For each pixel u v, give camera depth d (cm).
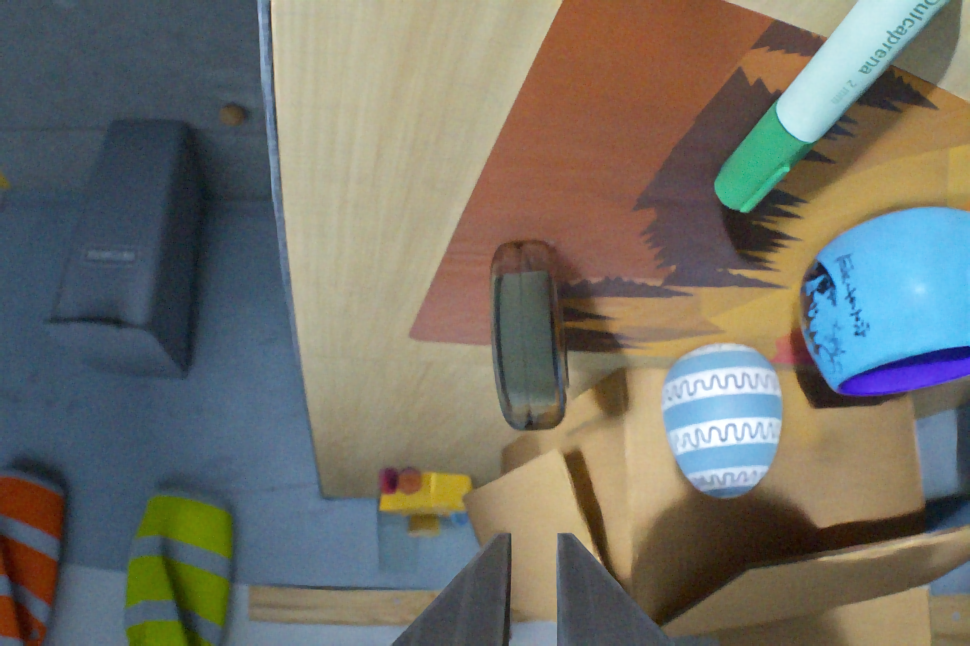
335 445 80.5
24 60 123.5
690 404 38.7
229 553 157.9
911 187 22.2
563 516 45.8
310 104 18.6
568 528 45.5
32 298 170.1
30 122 146.3
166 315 148.2
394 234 26.9
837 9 14.2
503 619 7.5
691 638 131.0
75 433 161.9
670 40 15.9
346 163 21.8
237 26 125.3
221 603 151.5
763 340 41.1
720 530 44.0
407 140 20.6
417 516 131.2
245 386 178.7
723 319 37.1
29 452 156.4
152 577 145.9
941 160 20.2
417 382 50.2
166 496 157.1
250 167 179.2
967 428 69.5
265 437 175.5
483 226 26.2
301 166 21.8
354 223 25.9
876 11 12.6
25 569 140.8
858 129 19.0
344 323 37.3
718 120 19.2
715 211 24.9
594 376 49.2
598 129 20.0
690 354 40.7
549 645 173.9
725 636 78.5
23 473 148.5
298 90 17.9
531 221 25.9
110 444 163.8
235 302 185.7
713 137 20.1
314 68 17.0
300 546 168.2
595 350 42.6
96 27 118.5
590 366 46.5
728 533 44.1
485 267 30.0
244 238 192.5
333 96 18.3
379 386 51.4
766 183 19.1
